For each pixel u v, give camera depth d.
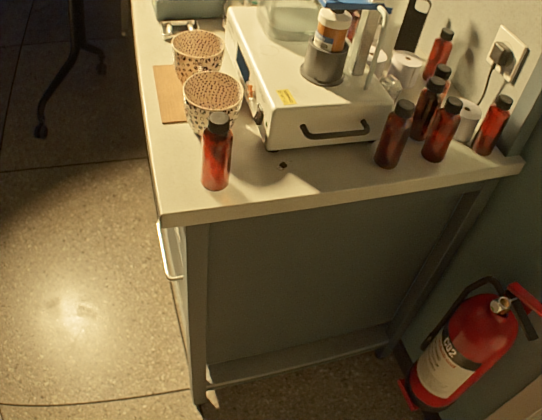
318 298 1.150
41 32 2.506
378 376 1.480
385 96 0.848
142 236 1.691
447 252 1.147
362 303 1.260
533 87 0.869
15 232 1.553
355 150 0.878
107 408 1.202
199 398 1.246
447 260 1.178
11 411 1.068
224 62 1.002
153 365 1.347
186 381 1.336
